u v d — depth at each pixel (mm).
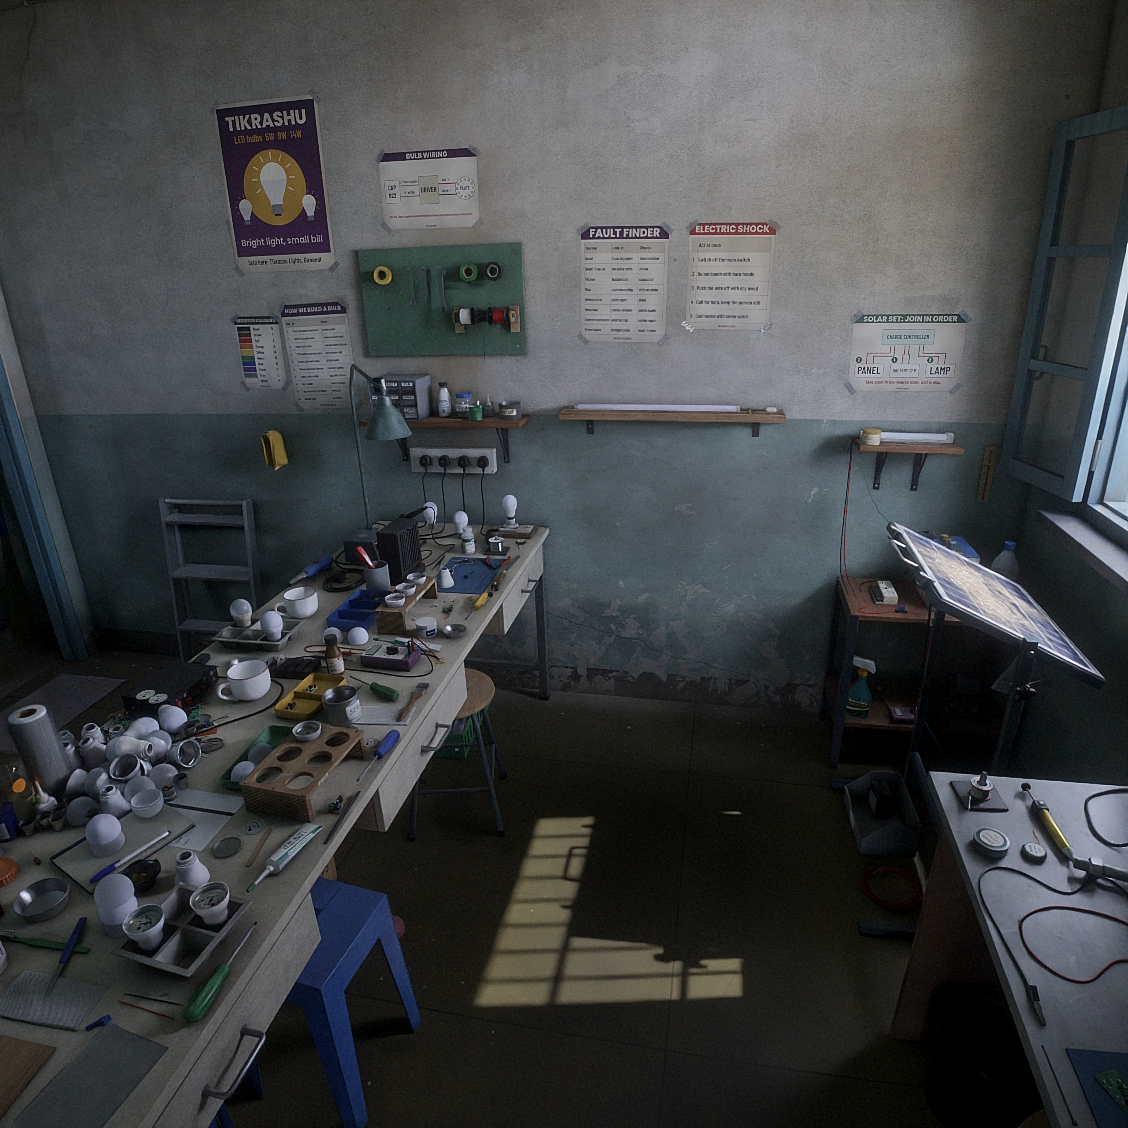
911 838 2173
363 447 2916
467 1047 1690
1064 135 1984
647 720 2945
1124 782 1787
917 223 2243
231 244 2705
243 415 2968
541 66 2283
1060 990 968
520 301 2568
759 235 2347
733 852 2257
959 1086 1414
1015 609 1815
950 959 1547
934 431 2467
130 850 1258
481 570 2460
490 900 2107
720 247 2385
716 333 2490
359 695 1748
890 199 2233
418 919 2047
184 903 1142
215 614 3392
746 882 2142
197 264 2761
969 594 1746
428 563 2541
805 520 2674
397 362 2754
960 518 2558
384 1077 1624
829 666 2837
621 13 2184
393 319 2682
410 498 2960
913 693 2703
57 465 3255
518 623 3081
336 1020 1412
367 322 2706
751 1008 1763
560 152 2370
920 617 2361
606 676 3094
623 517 2810
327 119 2469
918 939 1542
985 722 2513
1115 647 1873
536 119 2346
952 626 2712
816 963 1875
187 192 2661
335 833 1310
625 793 2534
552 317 2579
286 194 2594
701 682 3015
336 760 1410
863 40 2087
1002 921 1082
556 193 2421
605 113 2300
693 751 2745
